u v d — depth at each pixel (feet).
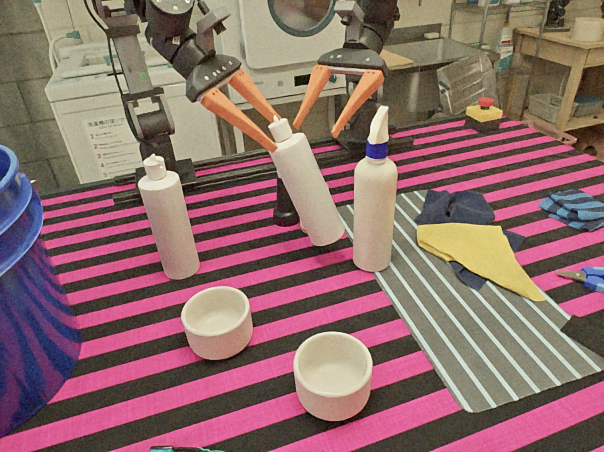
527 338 1.947
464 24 8.438
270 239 2.700
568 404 1.676
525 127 3.954
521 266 2.367
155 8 1.766
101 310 2.250
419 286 2.268
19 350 1.617
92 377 1.900
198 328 2.069
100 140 5.363
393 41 8.091
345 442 1.602
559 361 1.835
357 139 3.656
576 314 2.058
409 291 2.241
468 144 3.708
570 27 8.596
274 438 1.629
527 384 1.753
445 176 3.257
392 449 1.571
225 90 5.973
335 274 2.394
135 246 2.711
